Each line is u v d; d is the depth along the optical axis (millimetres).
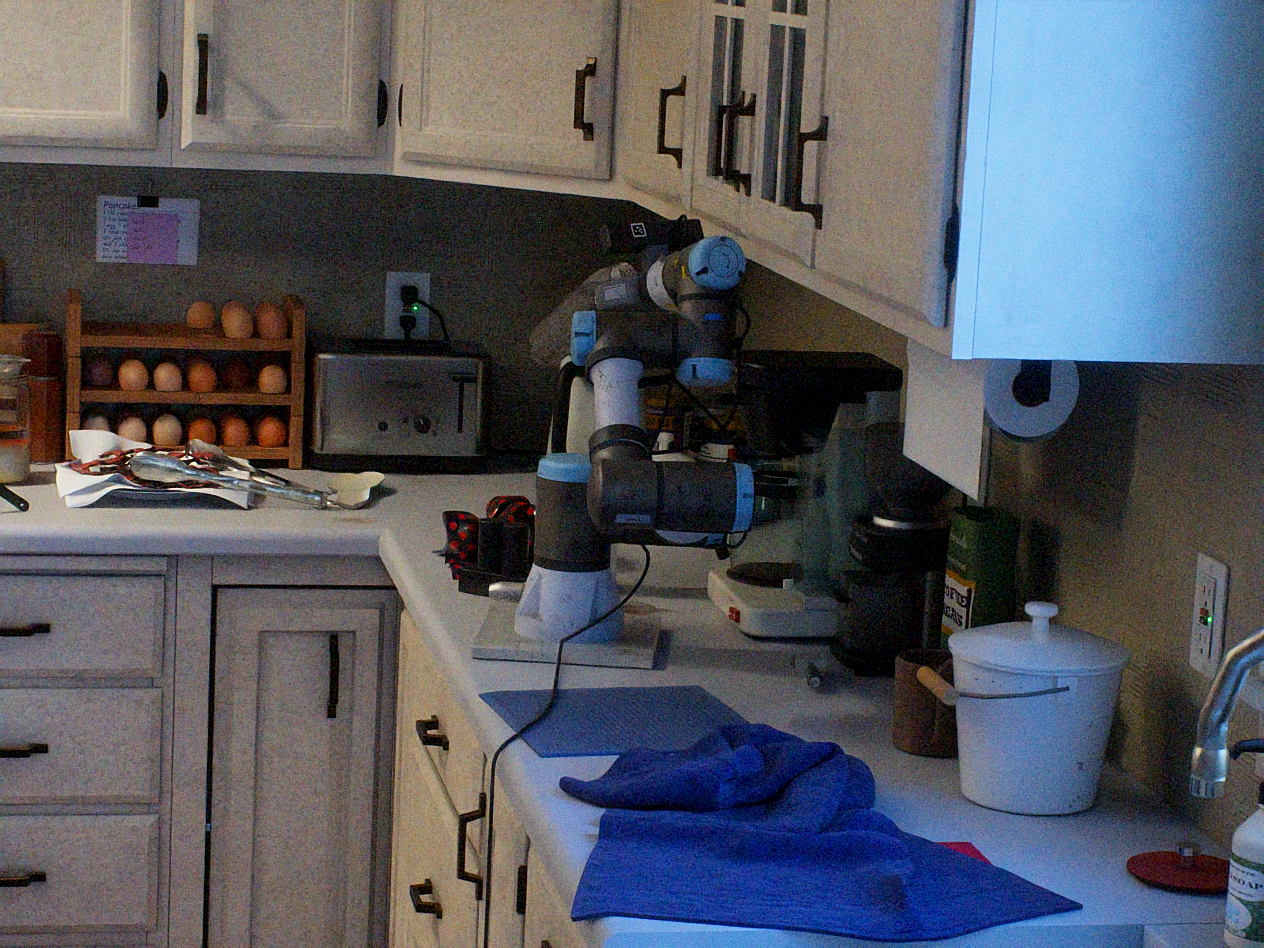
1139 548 3078
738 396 3387
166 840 4195
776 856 2704
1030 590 3410
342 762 4234
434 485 4494
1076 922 2604
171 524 4110
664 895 2608
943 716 3069
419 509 4303
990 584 3310
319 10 4317
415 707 3867
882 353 4015
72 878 4165
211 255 4668
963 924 2572
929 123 2703
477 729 3225
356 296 4723
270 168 4358
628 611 3718
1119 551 3134
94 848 4163
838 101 3030
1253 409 2796
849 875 2672
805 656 3529
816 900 2611
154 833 4180
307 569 4164
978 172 2674
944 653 3168
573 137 4181
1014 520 3346
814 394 3656
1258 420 2785
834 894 2630
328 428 4536
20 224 4604
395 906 4217
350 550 4140
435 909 3605
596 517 3244
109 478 4229
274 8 4304
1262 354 2756
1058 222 2696
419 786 3817
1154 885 2719
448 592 3775
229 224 4665
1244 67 2703
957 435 3162
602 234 3514
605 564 3497
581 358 3367
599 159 4157
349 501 4304
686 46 3714
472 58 4263
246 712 4188
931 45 2701
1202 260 2729
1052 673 2870
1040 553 3378
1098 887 2705
